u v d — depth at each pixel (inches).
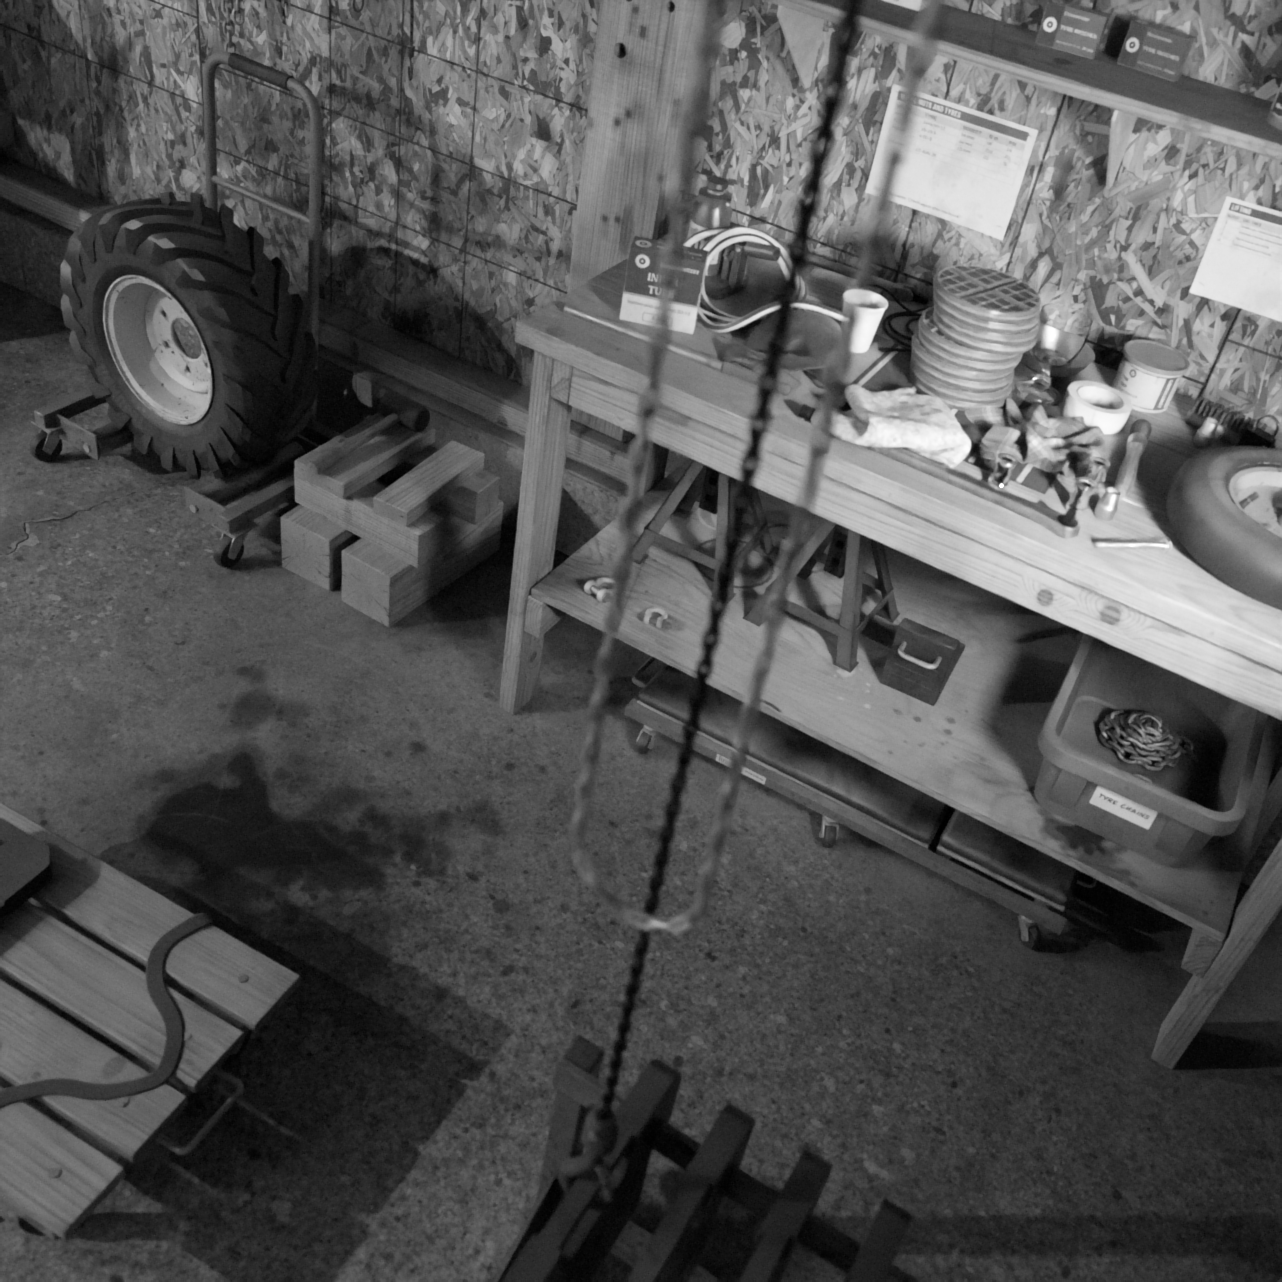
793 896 98.30
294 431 120.20
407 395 127.76
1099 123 89.21
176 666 107.18
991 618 106.69
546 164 112.71
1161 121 78.54
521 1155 79.45
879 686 97.88
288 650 110.66
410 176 120.63
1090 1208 82.41
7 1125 69.91
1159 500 82.03
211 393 114.41
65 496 122.18
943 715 96.42
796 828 103.70
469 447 119.34
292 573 118.54
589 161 107.69
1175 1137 87.28
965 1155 83.94
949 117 93.83
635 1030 87.35
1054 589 78.09
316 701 106.51
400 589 113.58
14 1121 70.13
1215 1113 89.20
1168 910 85.24
